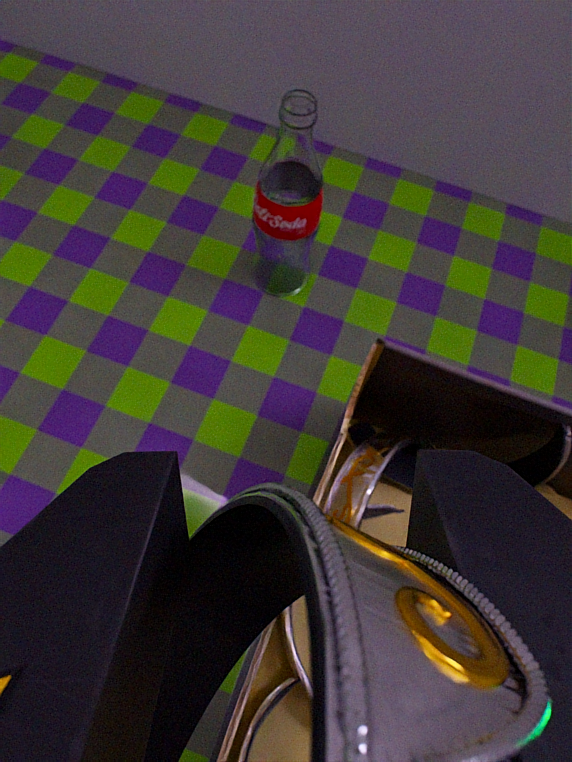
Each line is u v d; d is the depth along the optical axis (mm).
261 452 419
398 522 398
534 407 345
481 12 418
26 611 72
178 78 565
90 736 59
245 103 562
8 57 590
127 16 525
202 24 506
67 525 86
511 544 81
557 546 80
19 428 412
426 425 402
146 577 82
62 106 563
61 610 72
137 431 418
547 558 78
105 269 480
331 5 452
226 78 546
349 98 517
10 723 59
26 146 535
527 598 72
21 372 432
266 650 355
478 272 511
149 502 91
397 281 499
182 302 471
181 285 479
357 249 511
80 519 87
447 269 509
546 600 72
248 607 126
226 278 485
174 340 455
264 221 402
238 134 565
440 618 60
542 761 54
